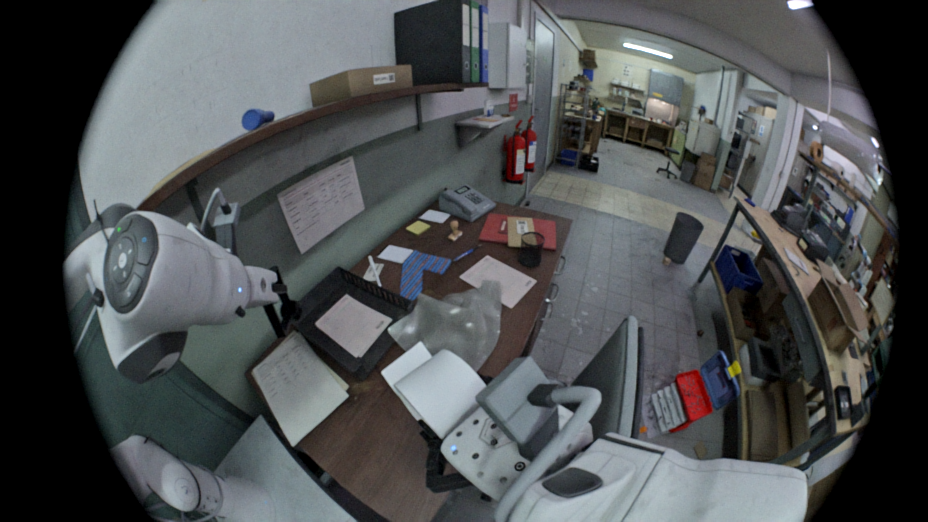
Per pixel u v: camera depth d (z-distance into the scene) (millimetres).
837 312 258
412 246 996
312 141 596
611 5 1766
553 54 2466
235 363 489
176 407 292
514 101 1841
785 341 826
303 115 339
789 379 682
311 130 578
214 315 152
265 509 247
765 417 593
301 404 484
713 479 60
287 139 519
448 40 624
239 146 252
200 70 197
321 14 397
